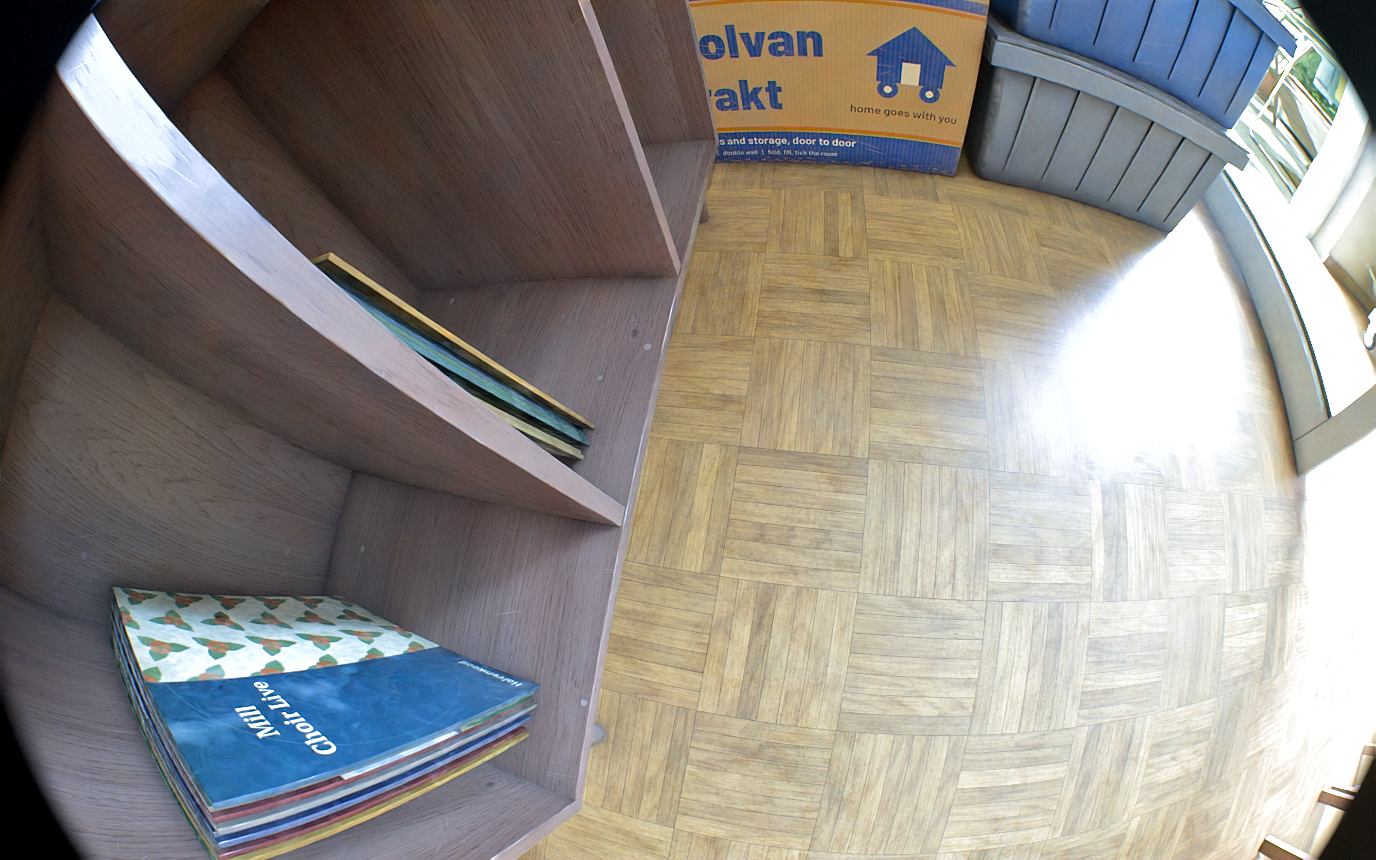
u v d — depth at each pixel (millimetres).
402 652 345
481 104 293
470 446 225
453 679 325
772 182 736
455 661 367
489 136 328
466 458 256
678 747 456
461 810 246
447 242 477
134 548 187
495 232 457
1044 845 305
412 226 449
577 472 436
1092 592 415
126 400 181
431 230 456
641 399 451
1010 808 343
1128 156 458
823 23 471
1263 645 271
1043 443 494
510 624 394
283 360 148
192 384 244
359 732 193
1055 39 346
